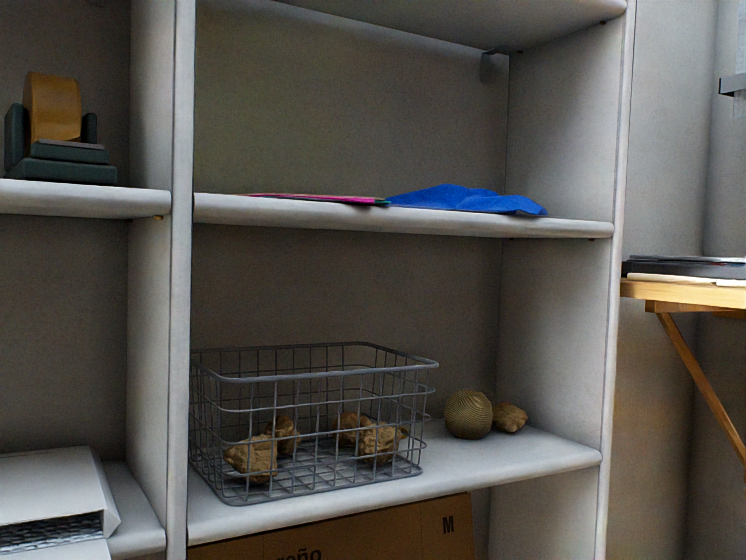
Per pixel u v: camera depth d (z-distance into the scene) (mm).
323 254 1038
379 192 1082
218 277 956
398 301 1115
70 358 864
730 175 1471
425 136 1120
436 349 1162
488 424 1027
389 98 1080
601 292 998
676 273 1114
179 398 665
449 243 1161
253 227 978
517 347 1159
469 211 887
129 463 859
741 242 1449
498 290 1225
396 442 871
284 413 1023
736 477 1458
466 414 1018
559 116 1073
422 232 1016
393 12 984
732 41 1468
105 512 647
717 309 1253
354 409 1086
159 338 701
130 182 855
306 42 1000
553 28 1030
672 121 1443
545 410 1099
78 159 622
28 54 816
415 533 1133
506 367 1184
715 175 1502
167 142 669
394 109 1086
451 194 944
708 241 1517
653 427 1480
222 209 677
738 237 1455
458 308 1180
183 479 674
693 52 1464
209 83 931
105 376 887
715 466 1501
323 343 1004
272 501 758
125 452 906
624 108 968
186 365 668
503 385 1191
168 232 664
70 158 618
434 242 1144
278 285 1004
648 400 1465
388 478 837
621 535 1449
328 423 1063
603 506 1002
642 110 1392
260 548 994
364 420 958
